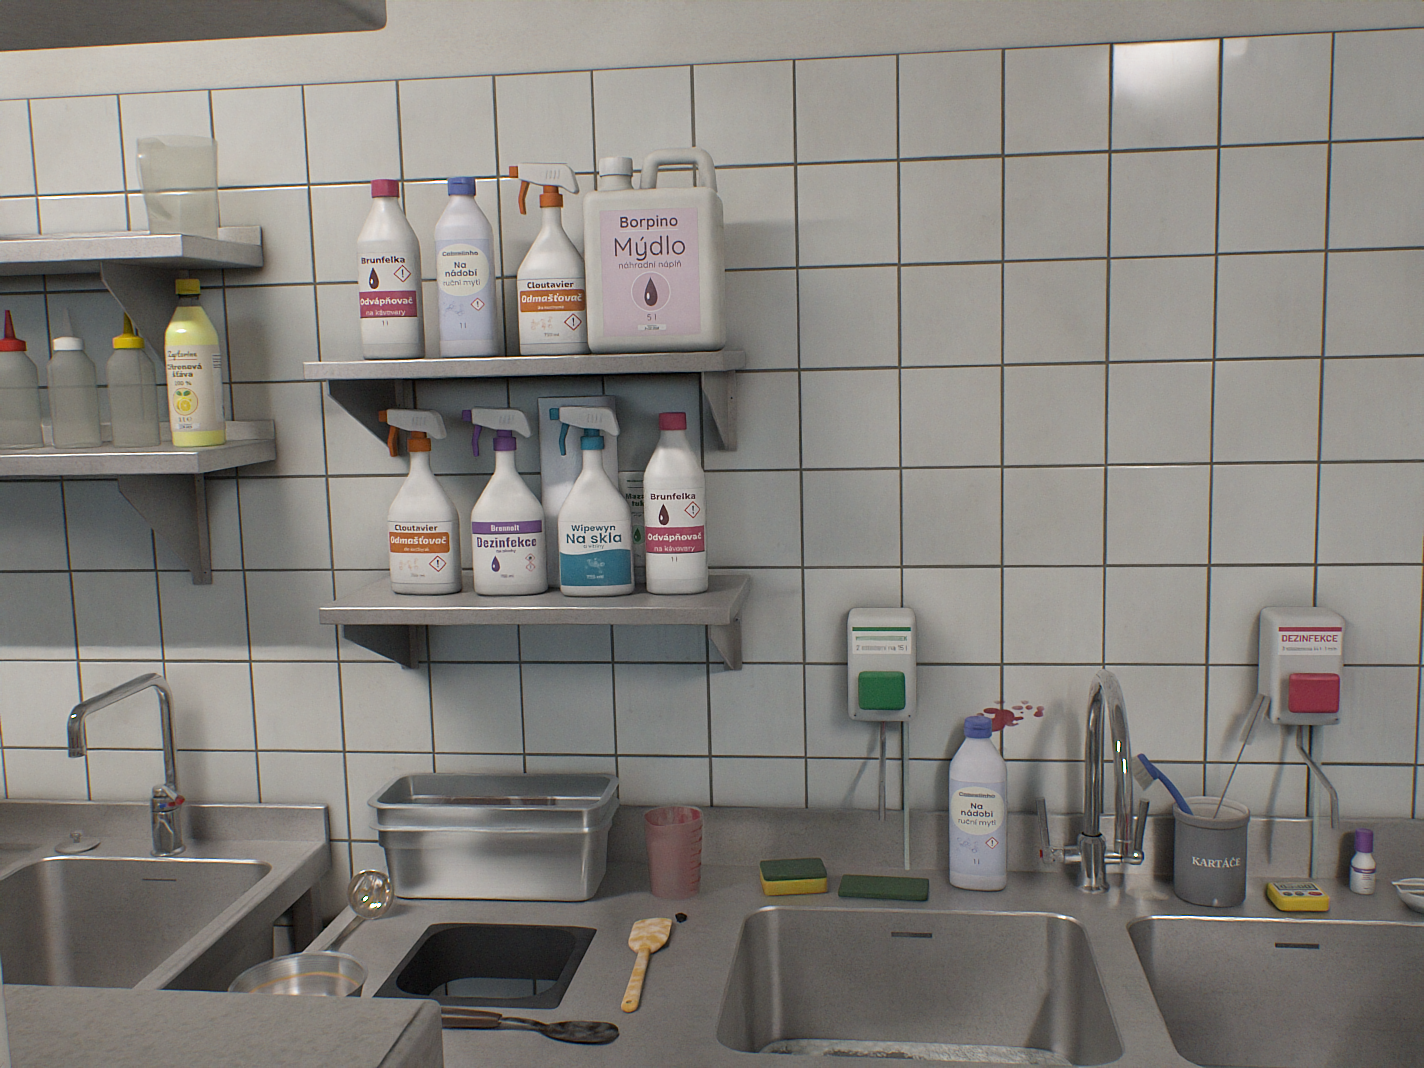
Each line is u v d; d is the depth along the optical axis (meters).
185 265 2.080
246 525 2.222
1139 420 2.028
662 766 2.190
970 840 2.041
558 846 2.018
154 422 2.217
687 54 2.043
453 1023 1.665
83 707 1.996
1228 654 2.057
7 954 2.146
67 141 2.172
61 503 2.256
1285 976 1.932
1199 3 1.947
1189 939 1.944
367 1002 0.398
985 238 2.020
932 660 2.113
